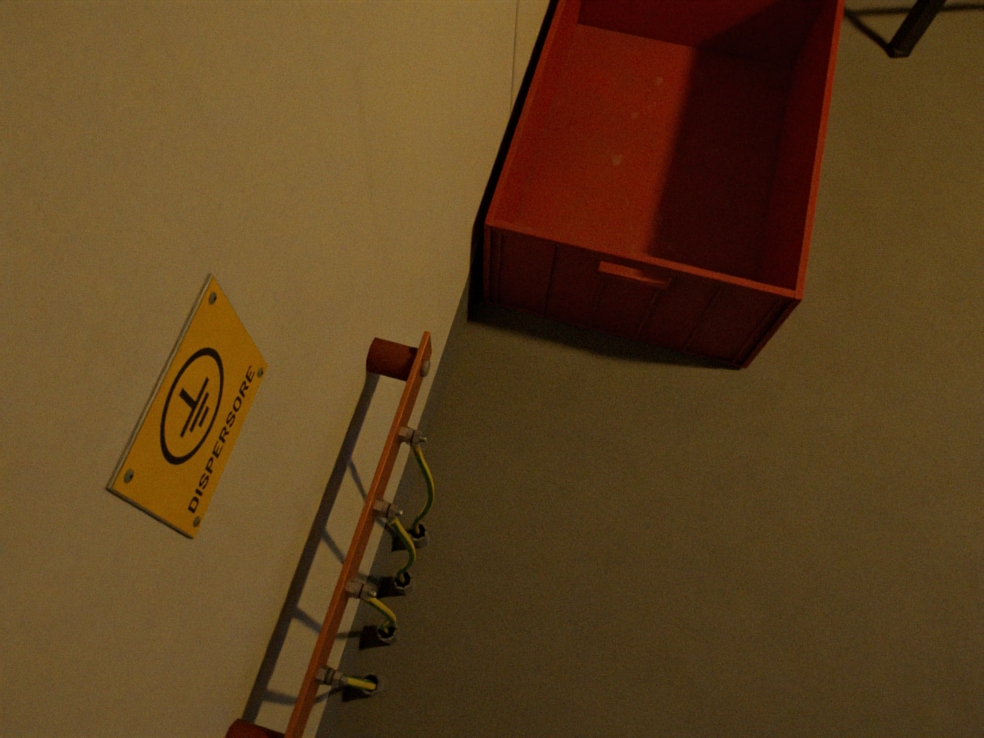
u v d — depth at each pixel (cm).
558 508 107.5
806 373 115.2
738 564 104.5
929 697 98.0
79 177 24.3
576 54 138.2
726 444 111.0
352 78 45.1
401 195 62.6
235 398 40.0
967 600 102.6
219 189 33.2
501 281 113.1
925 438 111.3
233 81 32.0
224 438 40.0
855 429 111.8
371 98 49.3
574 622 101.6
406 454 97.0
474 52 75.3
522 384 114.7
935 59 138.8
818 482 108.8
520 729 96.7
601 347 117.0
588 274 104.9
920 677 98.9
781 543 105.5
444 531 106.3
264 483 48.4
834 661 99.7
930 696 98.0
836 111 134.3
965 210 126.3
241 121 33.5
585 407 113.3
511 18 89.8
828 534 106.0
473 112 82.4
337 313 54.1
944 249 123.5
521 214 125.0
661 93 134.6
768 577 103.8
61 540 28.4
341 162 47.0
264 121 35.6
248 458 44.7
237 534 46.1
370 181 53.6
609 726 96.8
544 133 131.4
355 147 48.8
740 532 106.1
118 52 24.5
